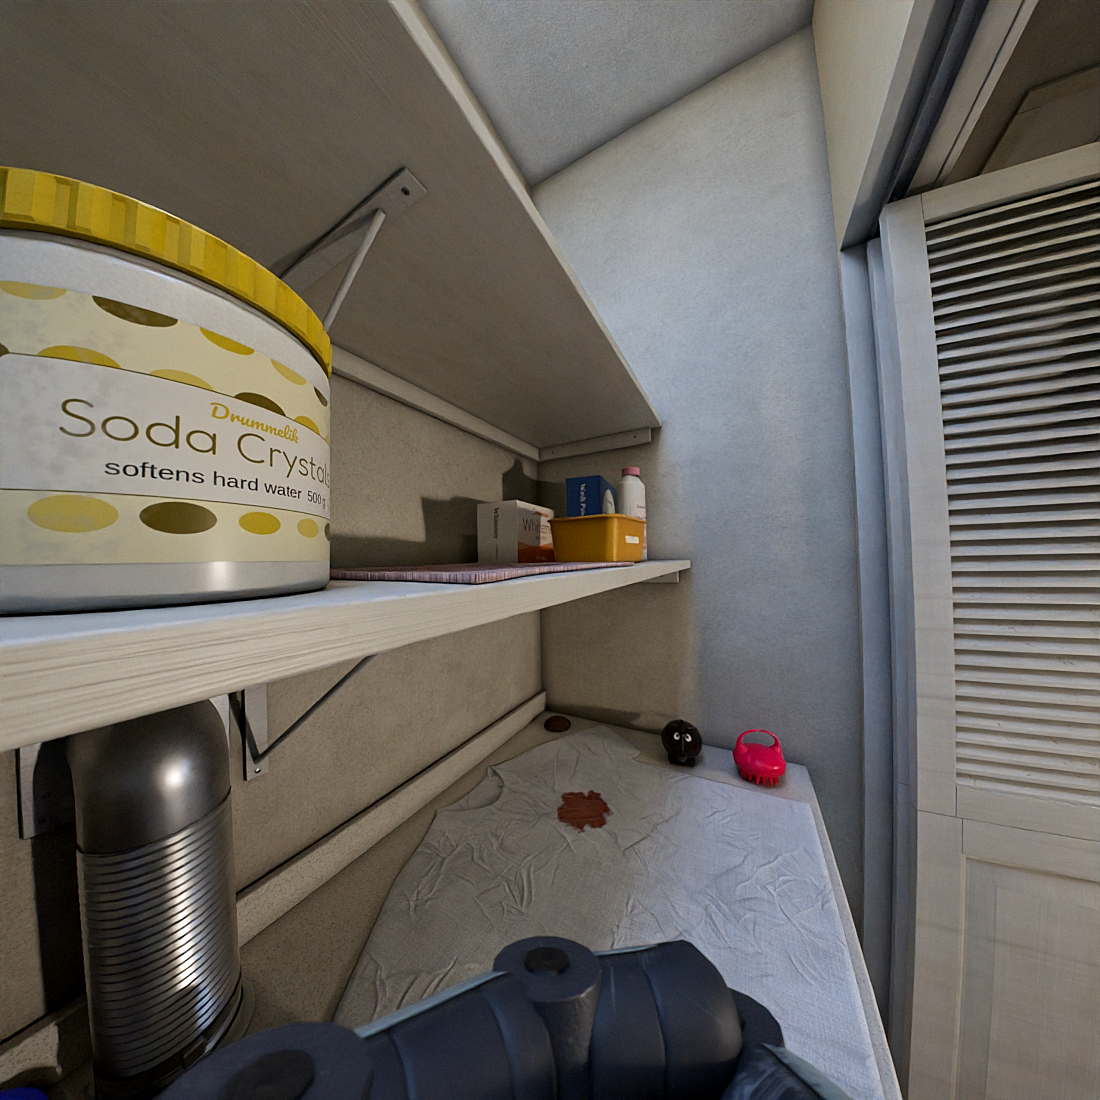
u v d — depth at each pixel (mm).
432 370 606
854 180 591
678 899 447
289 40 205
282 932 413
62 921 294
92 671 63
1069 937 464
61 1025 276
